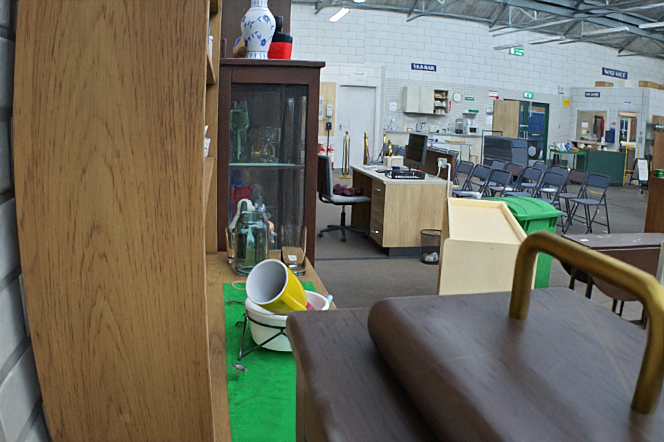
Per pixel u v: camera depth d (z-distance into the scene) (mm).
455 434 140
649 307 129
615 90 14087
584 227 7039
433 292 4207
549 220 3535
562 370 160
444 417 148
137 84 409
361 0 9518
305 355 223
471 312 213
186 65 414
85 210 421
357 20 14485
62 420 453
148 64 408
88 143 410
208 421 483
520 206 3447
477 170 6573
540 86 16024
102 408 459
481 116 15819
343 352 225
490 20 14990
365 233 5945
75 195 416
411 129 15285
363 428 167
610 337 185
